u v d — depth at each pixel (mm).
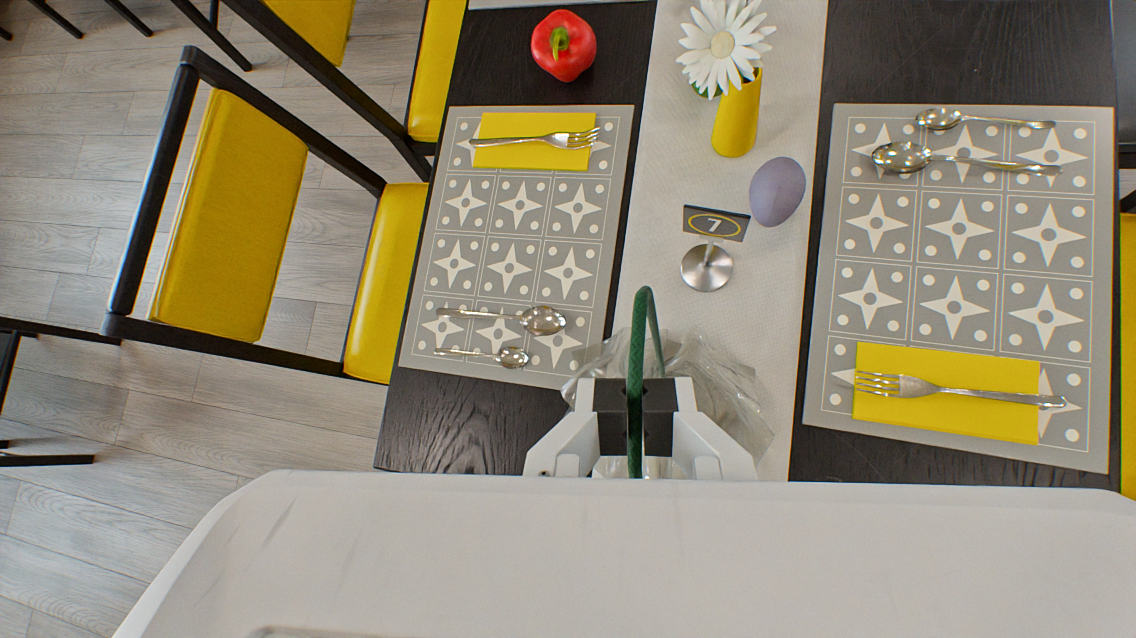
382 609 97
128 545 1684
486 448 656
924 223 569
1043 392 515
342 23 968
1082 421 502
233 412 1671
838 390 562
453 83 768
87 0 2257
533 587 97
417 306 711
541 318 659
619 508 108
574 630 89
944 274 555
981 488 103
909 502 101
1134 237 761
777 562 94
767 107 640
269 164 887
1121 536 90
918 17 614
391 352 1039
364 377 1067
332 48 953
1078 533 92
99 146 2065
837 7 641
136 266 730
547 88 726
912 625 83
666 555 98
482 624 92
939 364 539
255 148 860
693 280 620
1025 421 512
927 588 88
